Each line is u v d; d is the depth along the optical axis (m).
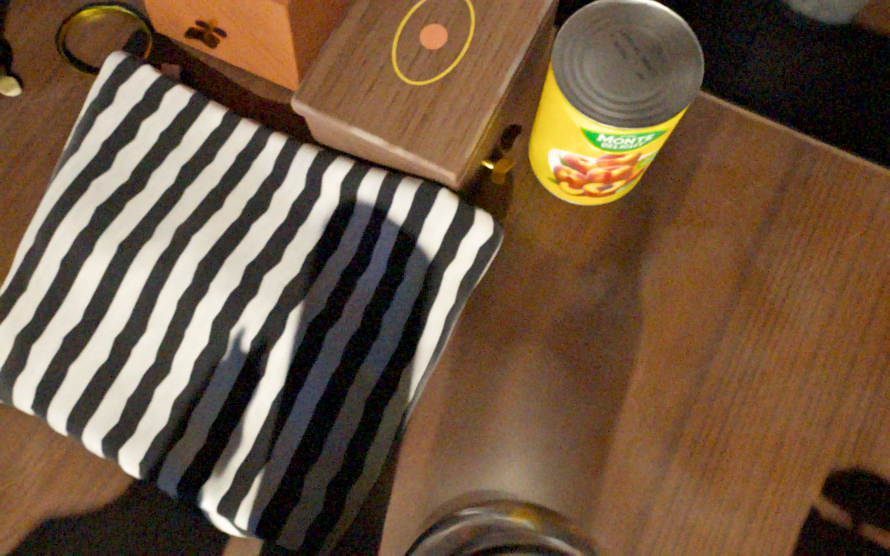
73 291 0.391
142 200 0.410
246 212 0.405
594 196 0.422
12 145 0.449
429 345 0.388
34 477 0.392
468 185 0.409
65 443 0.397
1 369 0.384
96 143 0.421
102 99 0.429
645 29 0.354
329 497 0.358
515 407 0.401
